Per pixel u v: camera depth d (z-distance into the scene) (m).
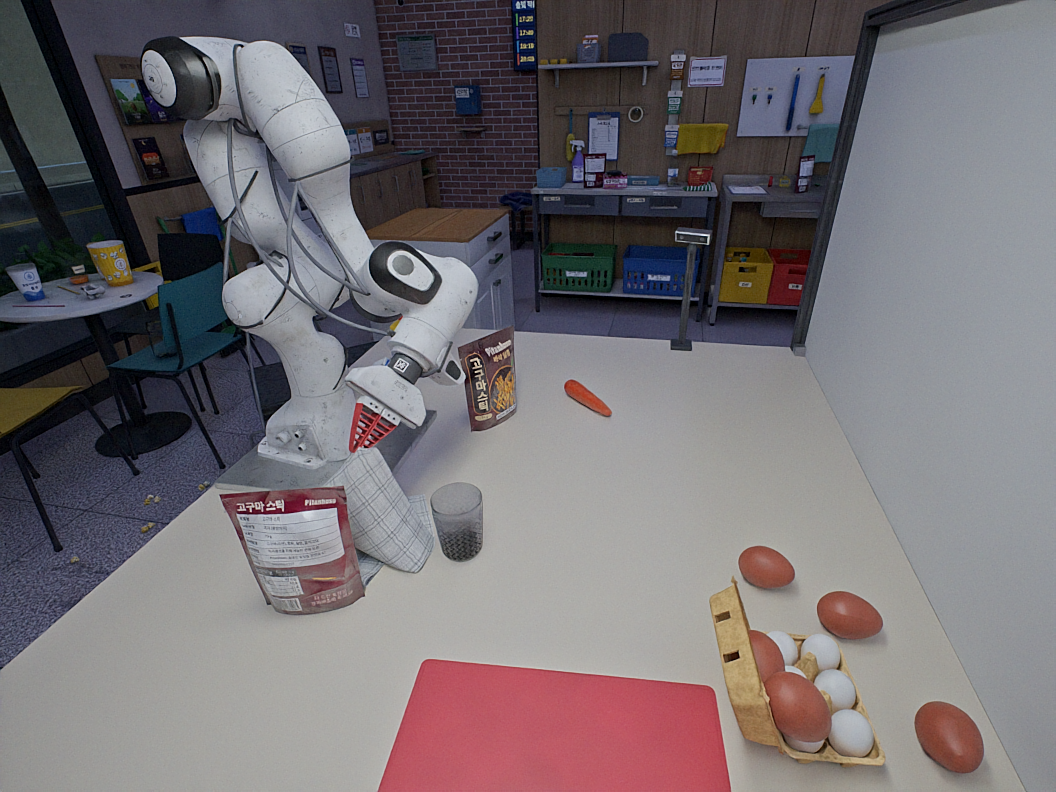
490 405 1.175
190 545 0.910
